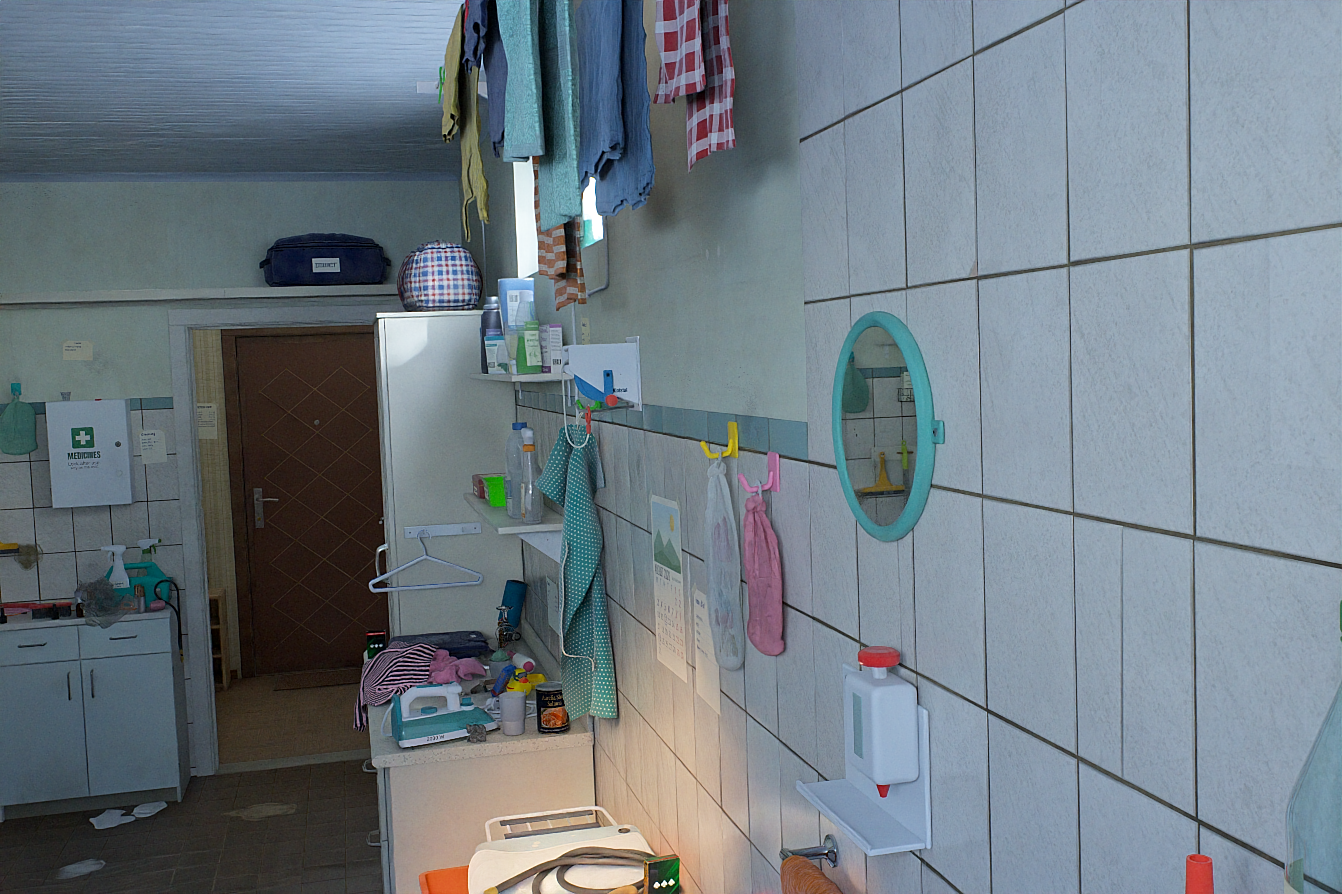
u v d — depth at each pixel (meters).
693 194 2.144
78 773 5.448
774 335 1.783
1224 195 0.869
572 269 2.442
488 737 3.303
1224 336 0.877
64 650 5.408
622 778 2.994
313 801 5.517
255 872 4.757
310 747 6.310
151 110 4.380
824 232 1.581
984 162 1.185
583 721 3.363
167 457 5.820
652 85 2.374
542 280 3.764
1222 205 0.871
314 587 7.899
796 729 1.780
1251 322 0.850
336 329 7.809
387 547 4.675
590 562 2.963
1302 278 0.803
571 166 1.323
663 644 2.517
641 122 1.805
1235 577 0.878
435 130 4.944
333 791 5.638
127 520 5.793
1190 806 0.940
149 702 5.502
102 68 3.766
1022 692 1.169
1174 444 0.936
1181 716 0.945
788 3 1.662
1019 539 1.160
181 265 5.790
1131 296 0.977
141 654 5.491
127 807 5.531
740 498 1.978
